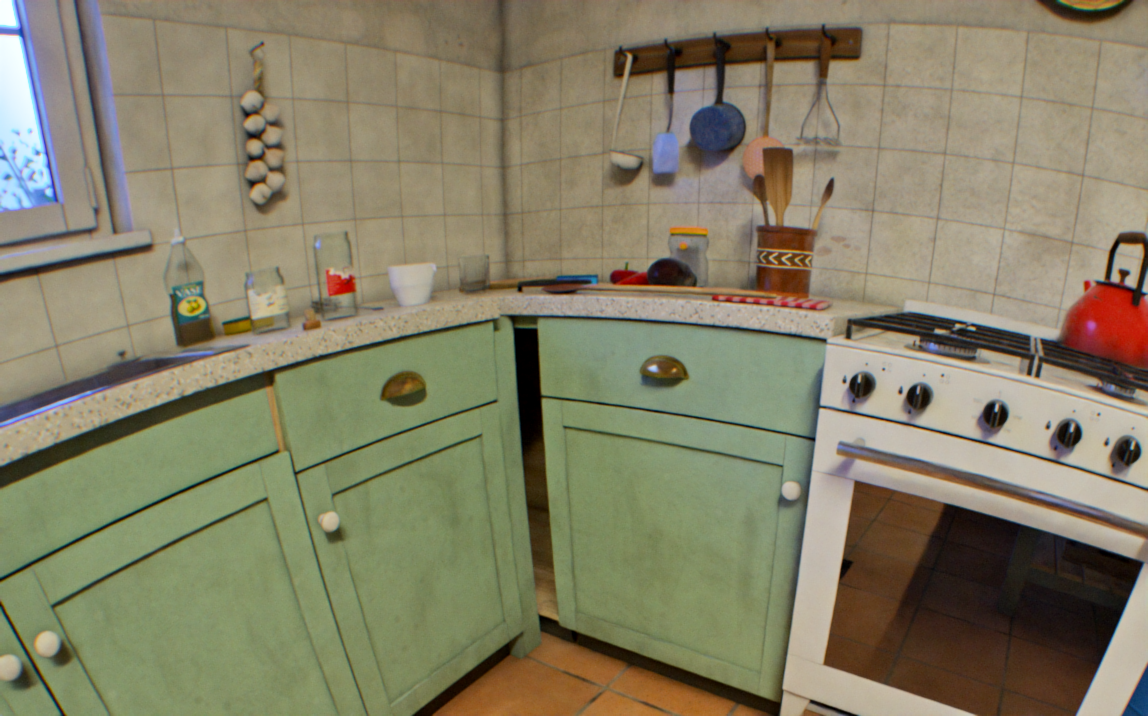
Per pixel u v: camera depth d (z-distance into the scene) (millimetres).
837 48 987
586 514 1337
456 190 1400
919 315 1190
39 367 713
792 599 1196
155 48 626
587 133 1345
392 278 1006
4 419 624
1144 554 760
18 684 525
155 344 903
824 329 891
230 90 784
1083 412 717
